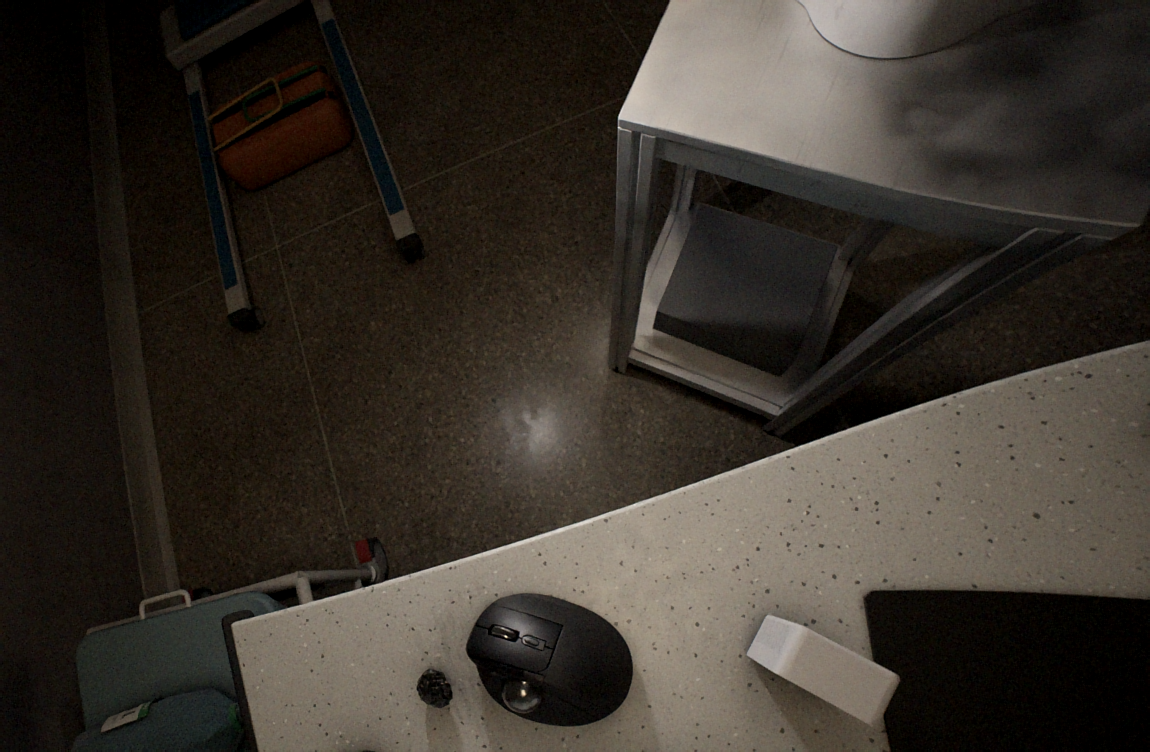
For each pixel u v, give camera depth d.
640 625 0.474
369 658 0.545
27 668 1.144
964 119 0.463
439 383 1.514
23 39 1.871
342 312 1.656
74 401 1.571
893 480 0.431
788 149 0.509
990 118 0.457
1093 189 0.424
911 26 0.470
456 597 0.532
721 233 1.115
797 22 0.531
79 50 2.202
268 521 1.587
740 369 1.139
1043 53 0.456
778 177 0.534
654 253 1.263
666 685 0.455
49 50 2.000
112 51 2.328
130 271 1.971
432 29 1.786
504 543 1.369
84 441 1.555
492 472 1.417
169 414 1.778
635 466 1.308
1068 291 1.088
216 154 1.747
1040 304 1.097
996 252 0.482
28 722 1.098
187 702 0.893
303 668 0.564
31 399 1.426
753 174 0.549
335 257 1.705
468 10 1.757
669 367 1.200
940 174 0.460
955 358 1.124
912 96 0.481
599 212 1.470
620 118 0.575
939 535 0.412
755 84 0.533
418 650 0.532
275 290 1.749
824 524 0.442
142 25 2.302
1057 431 0.403
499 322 1.496
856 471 0.442
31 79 1.845
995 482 0.408
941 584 0.405
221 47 2.096
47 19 2.052
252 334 1.741
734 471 0.476
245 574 1.574
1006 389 0.418
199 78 1.916
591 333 1.410
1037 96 0.450
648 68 0.575
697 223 1.136
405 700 0.525
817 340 1.098
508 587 0.519
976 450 0.416
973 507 0.409
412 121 1.727
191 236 1.913
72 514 1.423
